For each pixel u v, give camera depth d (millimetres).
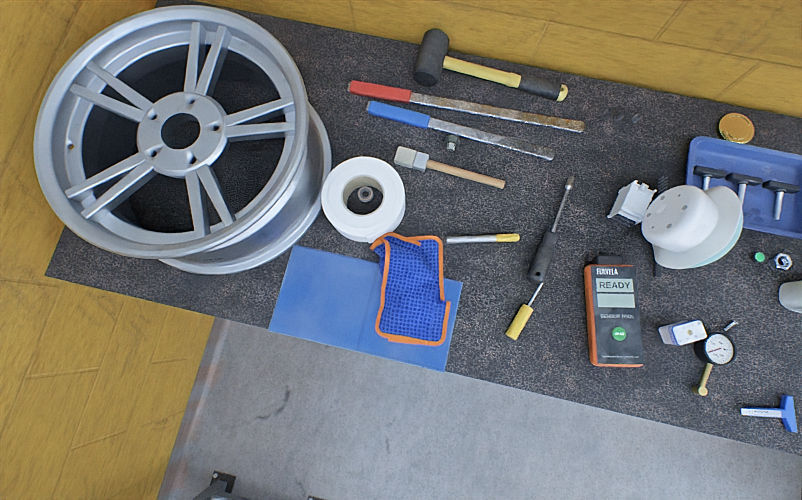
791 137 810
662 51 760
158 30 687
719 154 799
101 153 730
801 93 782
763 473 1506
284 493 1512
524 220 782
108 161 748
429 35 803
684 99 829
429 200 792
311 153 730
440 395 1575
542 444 1536
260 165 811
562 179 798
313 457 1536
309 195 755
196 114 661
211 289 763
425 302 723
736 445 1527
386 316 734
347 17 862
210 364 1592
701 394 695
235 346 1622
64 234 788
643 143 811
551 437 1540
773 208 777
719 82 802
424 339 724
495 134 810
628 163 803
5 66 676
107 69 687
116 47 678
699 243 648
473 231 779
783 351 728
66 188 630
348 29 897
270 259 763
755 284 752
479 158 809
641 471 1513
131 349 1128
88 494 1087
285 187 607
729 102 849
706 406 711
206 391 1586
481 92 838
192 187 633
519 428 1548
